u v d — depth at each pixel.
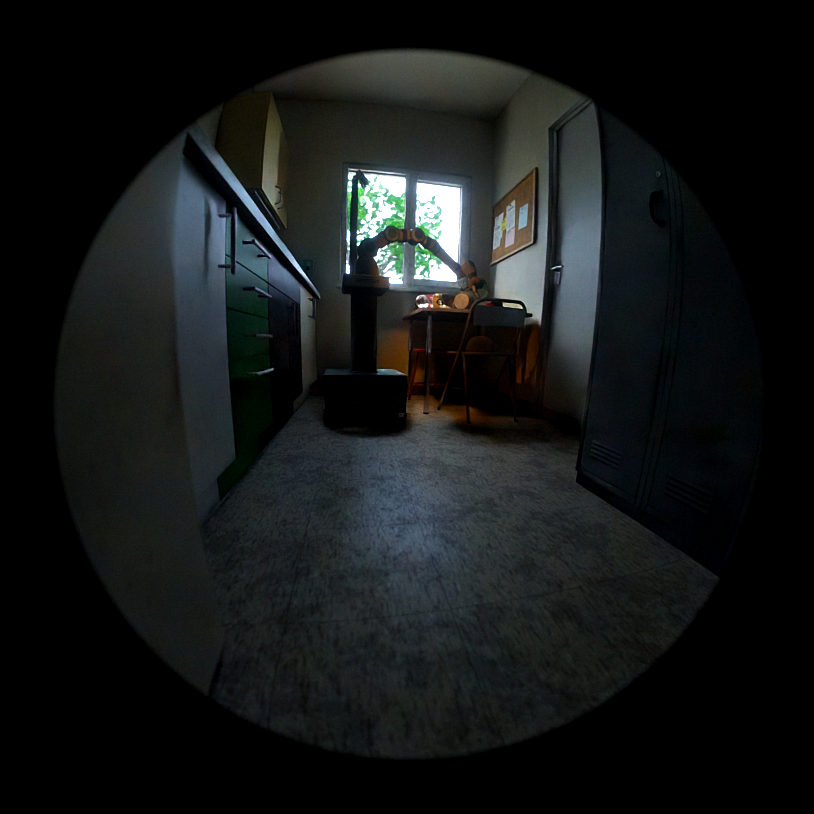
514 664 0.447
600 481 1.005
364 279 1.860
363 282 1.862
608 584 0.616
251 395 1.026
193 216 0.585
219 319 0.759
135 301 0.256
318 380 2.861
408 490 1.052
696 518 0.663
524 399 2.339
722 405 0.611
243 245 0.901
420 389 3.039
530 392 2.257
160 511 0.296
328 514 0.887
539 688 0.401
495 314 1.878
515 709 0.370
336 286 2.665
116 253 0.220
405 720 0.359
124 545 0.232
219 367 0.768
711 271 0.611
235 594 0.567
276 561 0.676
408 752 0.310
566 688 0.395
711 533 0.615
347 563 0.686
